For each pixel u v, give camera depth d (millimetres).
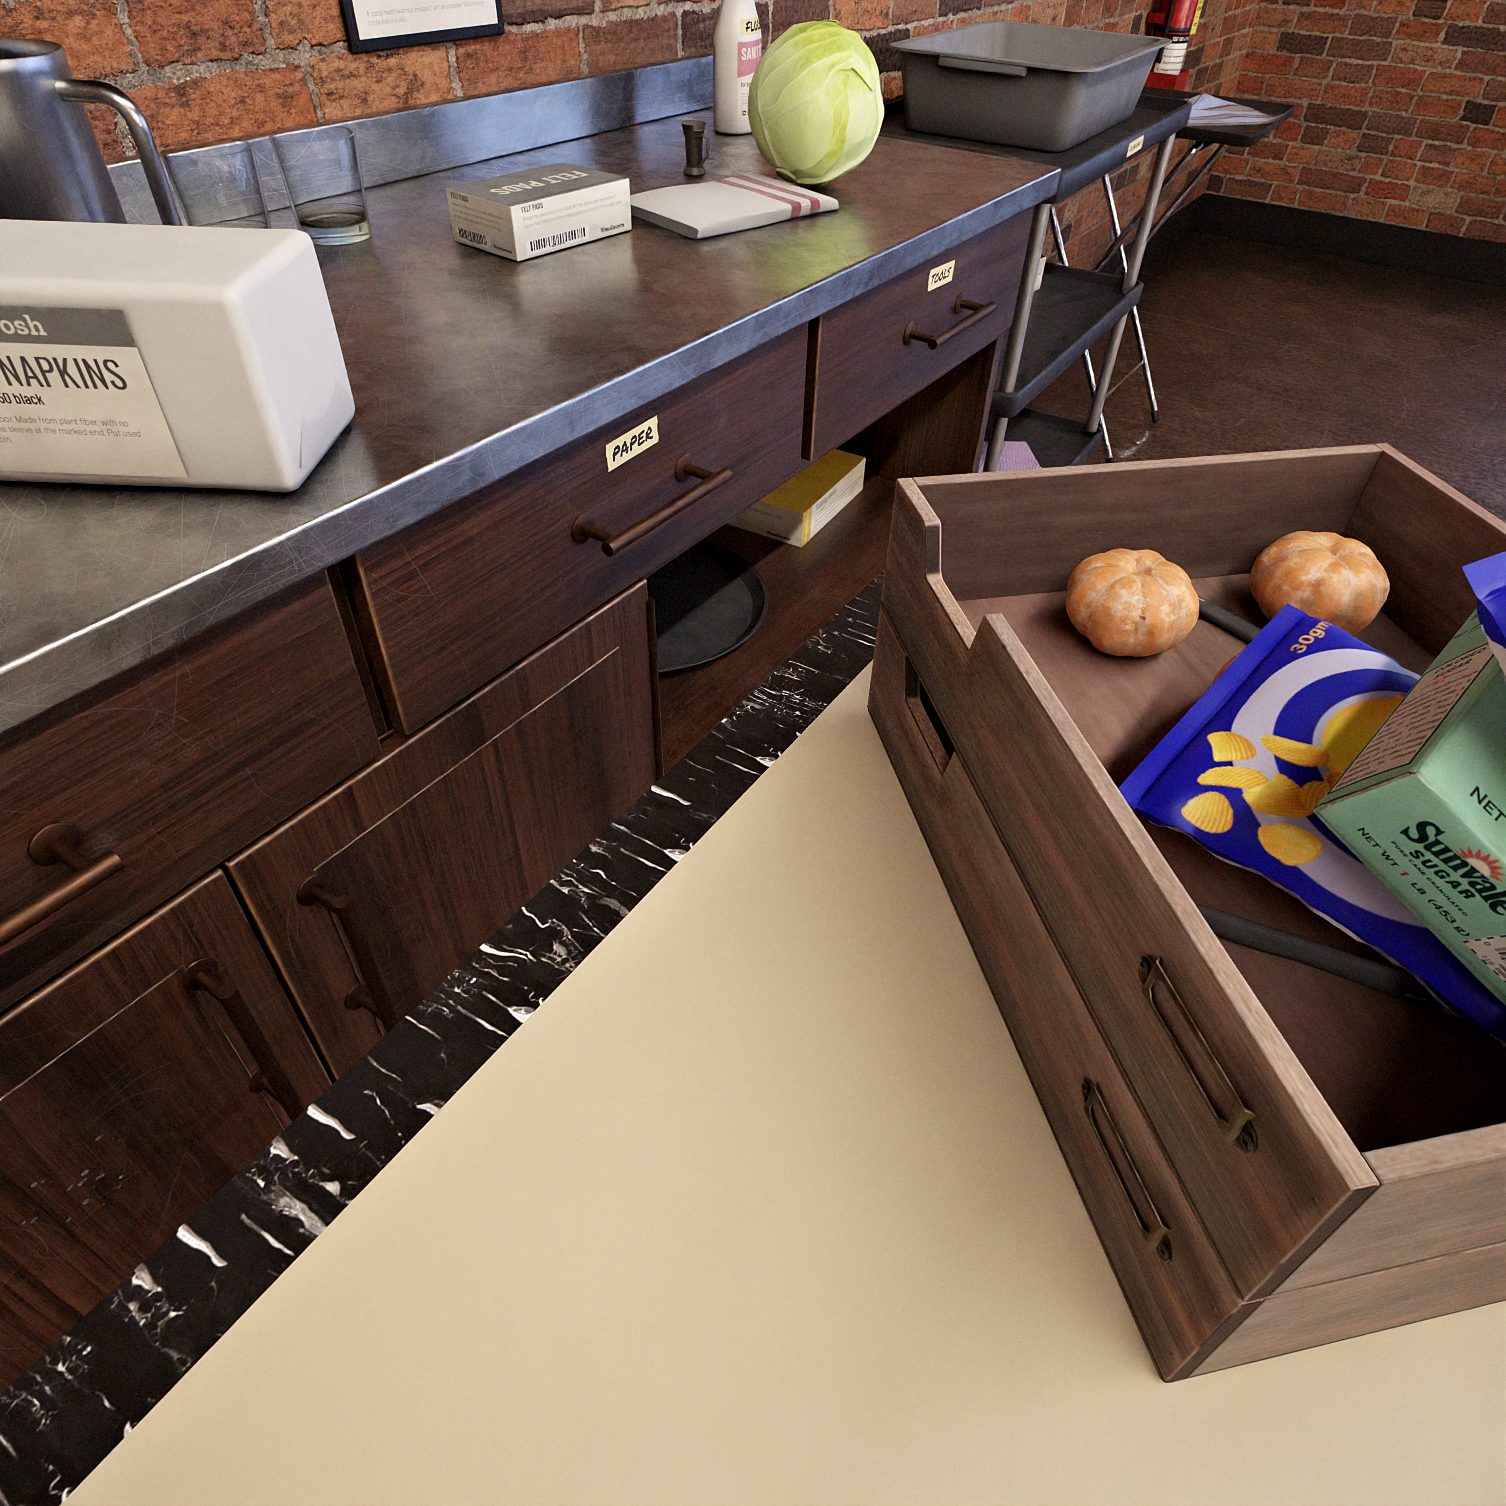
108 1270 729
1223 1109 262
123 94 712
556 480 793
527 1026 400
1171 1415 306
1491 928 271
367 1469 290
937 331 1273
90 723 556
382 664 725
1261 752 343
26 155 708
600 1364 312
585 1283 329
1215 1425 305
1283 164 4208
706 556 1536
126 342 558
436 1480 289
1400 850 277
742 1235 342
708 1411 303
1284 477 495
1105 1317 326
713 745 532
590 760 994
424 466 662
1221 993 257
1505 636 234
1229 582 526
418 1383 307
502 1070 385
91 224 618
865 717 549
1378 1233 245
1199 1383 313
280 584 604
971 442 1626
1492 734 267
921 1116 376
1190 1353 293
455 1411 301
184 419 590
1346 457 494
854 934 439
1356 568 463
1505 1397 312
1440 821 262
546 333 846
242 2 1005
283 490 621
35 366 568
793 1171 359
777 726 545
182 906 657
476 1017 405
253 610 613
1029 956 373
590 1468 292
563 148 1353
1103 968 318
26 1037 601
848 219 1134
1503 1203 250
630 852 474
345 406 681
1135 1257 319
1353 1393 312
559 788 968
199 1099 736
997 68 1672
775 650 1373
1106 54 1979
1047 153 1737
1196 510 497
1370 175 4065
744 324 894
